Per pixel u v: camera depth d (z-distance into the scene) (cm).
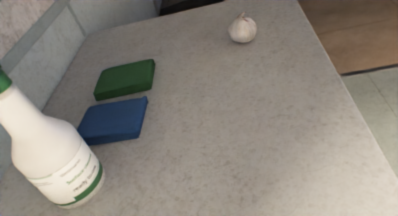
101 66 63.1
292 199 31.1
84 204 37.4
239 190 33.4
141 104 46.9
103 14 89.4
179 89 50.3
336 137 35.5
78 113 52.4
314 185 31.7
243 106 43.3
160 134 43.3
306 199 30.8
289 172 33.6
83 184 35.8
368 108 153.7
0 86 28.4
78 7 76.1
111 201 36.7
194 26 66.2
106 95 53.0
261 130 39.1
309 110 39.6
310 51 49.1
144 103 47.2
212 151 38.6
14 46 52.1
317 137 36.1
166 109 47.2
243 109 42.9
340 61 186.2
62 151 32.7
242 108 43.1
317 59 47.1
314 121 38.1
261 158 35.9
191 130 42.3
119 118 45.6
